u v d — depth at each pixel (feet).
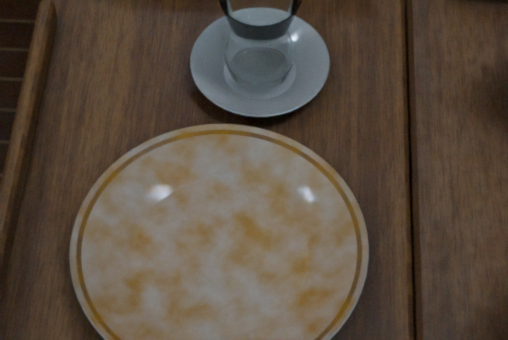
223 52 2.951
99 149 2.806
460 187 2.741
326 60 2.895
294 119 2.857
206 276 2.586
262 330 2.504
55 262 2.626
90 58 2.971
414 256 2.648
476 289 2.584
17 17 6.260
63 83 2.924
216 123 2.851
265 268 2.597
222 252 2.621
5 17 6.260
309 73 2.898
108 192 2.672
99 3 3.080
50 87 2.917
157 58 2.970
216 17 3.050
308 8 3.068
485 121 2.853
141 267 2.600
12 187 2.649
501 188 2.740
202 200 2.702
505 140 2.820
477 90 2.909
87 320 2.542
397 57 2.970
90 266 2.563
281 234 2.648
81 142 2.819
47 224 2.684
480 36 3.012
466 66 2.954
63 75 2.939
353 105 2.882
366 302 2.566
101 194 2.665
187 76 2.936
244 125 2.762
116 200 2.671
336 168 2.773
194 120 2.856
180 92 2.906
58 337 2.518
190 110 2.874
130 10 3.065
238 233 2.650
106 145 2.813
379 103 2.885
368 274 2.606
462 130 2.837
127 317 2.504
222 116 2.863
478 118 2.859
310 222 2.658
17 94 5.957
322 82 2.853
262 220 2.670
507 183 2.748
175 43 2.999
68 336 2.520
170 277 2.585
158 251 2.623
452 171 2.768
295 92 2.868
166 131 2.837
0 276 2.544
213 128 2.765
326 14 3.055
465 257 2.632
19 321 2.541
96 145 2.813
